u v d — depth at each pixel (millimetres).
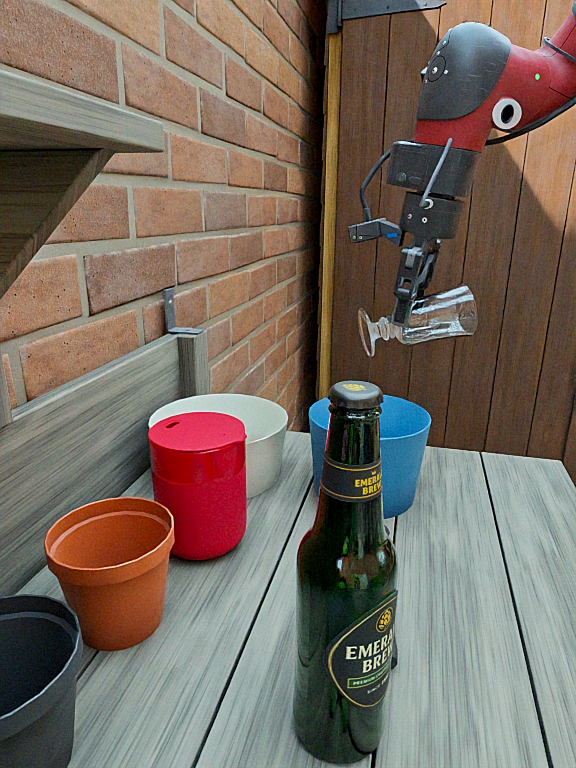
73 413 506
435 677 371
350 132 1370
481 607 437
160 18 664
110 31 566
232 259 987
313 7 1441
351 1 1276
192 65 759
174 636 404
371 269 1466
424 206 609
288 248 1401
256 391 1227
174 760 313
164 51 681
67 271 528
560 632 411
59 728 285
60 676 270
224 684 364
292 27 1252
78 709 344
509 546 516
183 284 797
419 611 432
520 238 1350
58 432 487
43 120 227
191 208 799
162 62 679
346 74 1331
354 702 293
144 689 359
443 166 607
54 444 483
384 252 1443
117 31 578
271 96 1136
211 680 366
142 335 689
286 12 1192
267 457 592
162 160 695
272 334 1319
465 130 588
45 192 328
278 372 1415
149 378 649
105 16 551
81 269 553
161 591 400
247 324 1114
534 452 1514
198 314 854
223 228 932
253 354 1176
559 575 476
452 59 565
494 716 342
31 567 466
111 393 568
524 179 1307
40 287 492
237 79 933
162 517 428
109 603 367
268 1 1071
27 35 450
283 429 609
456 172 610
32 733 266
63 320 529
